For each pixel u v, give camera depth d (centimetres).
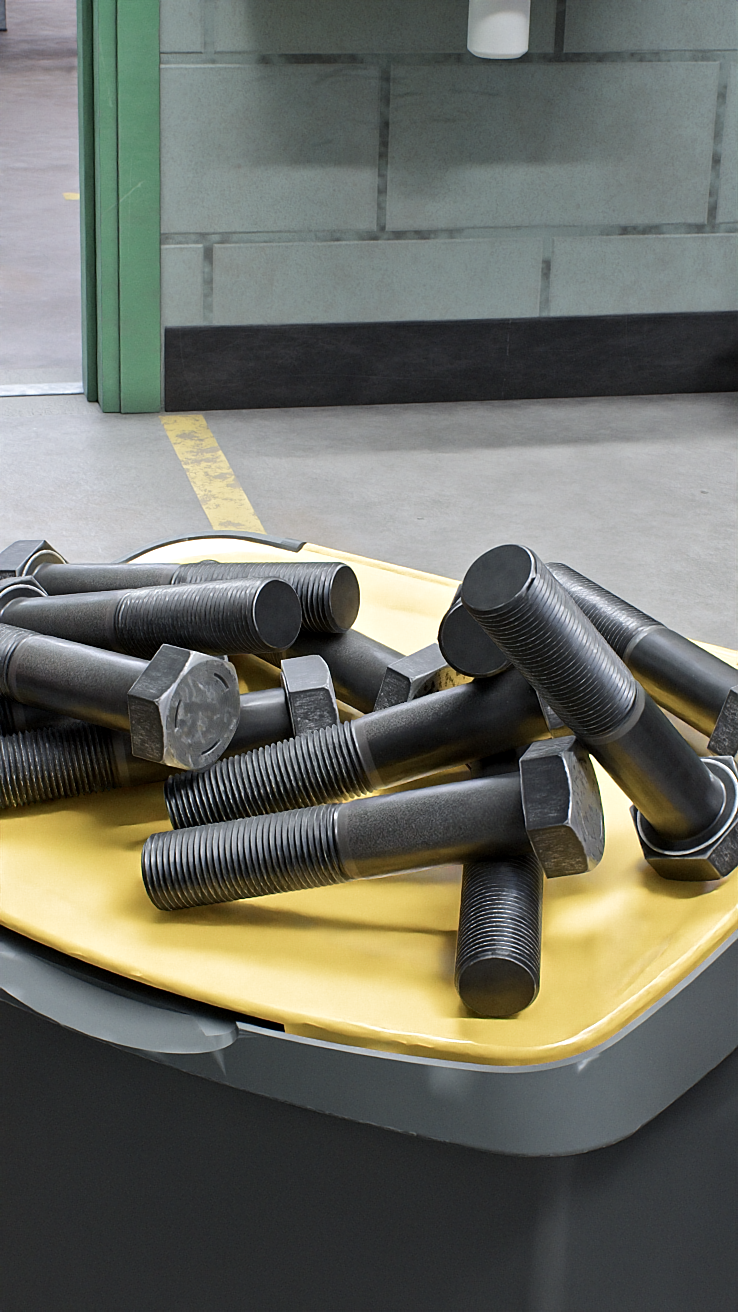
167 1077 72.2
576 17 275.6
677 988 69.1
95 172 274.4
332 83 272.4
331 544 242.1
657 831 72.8
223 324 280.2
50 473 260.2
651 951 70.5
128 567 84.6
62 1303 78.5
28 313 322.0
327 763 74.3
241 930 72.5
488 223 282.5
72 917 73.7
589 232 285.6
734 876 73.2
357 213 278.7
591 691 67.1
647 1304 75.4
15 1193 78.2
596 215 285.0
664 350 292.8
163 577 83.6
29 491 254.5
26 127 445.2
